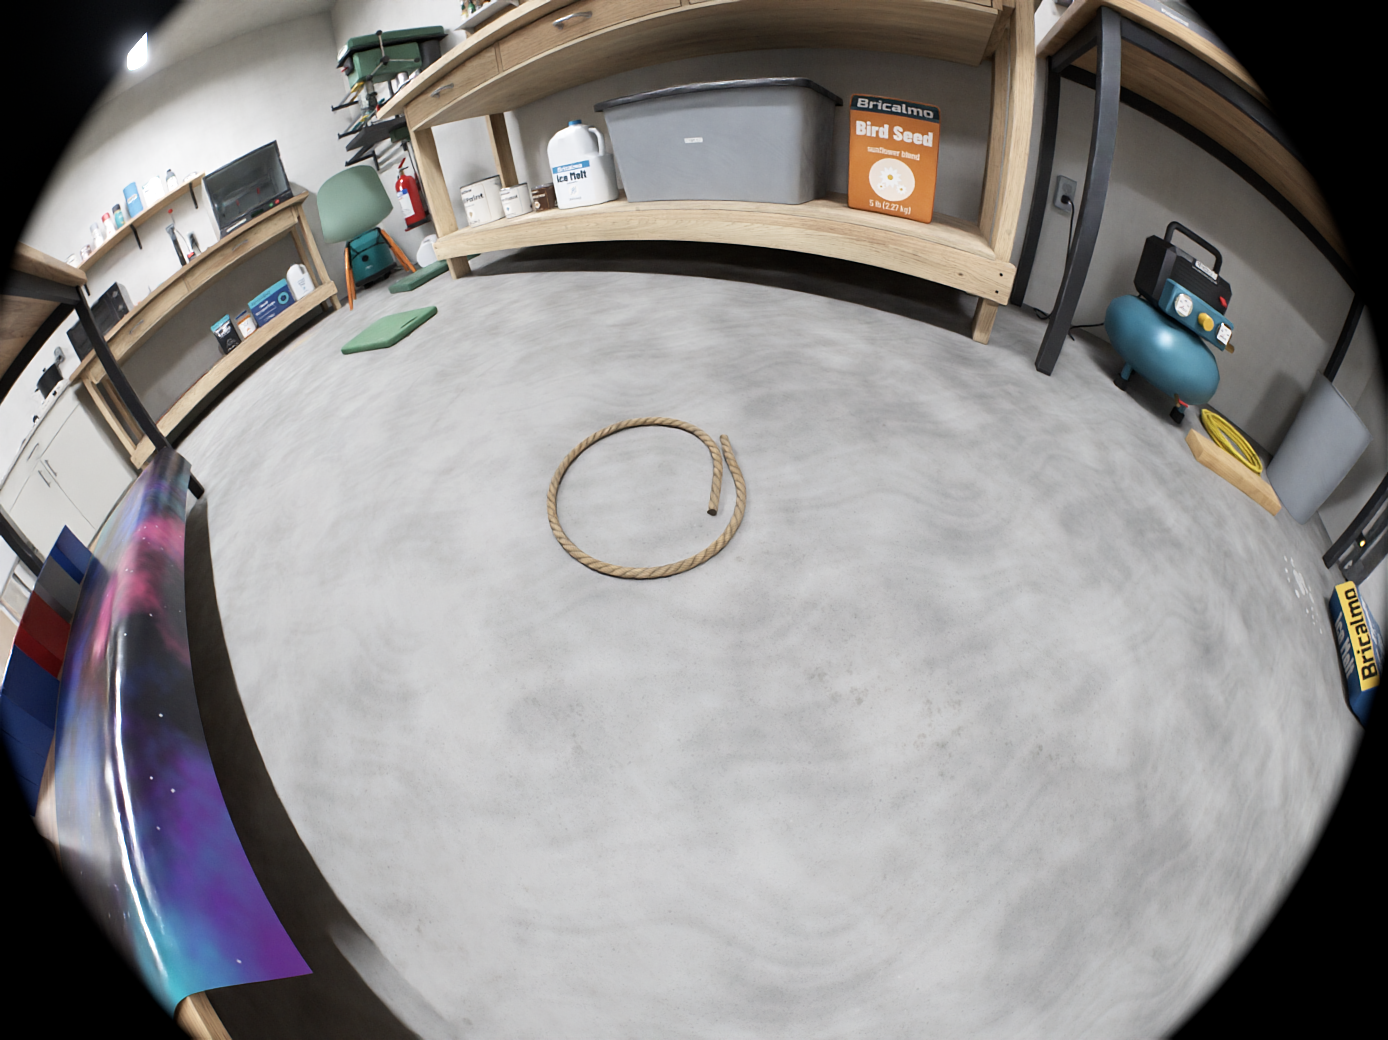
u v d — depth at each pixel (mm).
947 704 305
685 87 610
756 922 210
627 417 615
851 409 587
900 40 453
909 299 892
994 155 602
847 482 492
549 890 234
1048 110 427
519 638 395
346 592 445
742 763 303
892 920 190
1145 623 291
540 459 573
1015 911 158
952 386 620
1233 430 463
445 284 1482
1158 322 439
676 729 328
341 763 294
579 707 346
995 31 268
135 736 99
